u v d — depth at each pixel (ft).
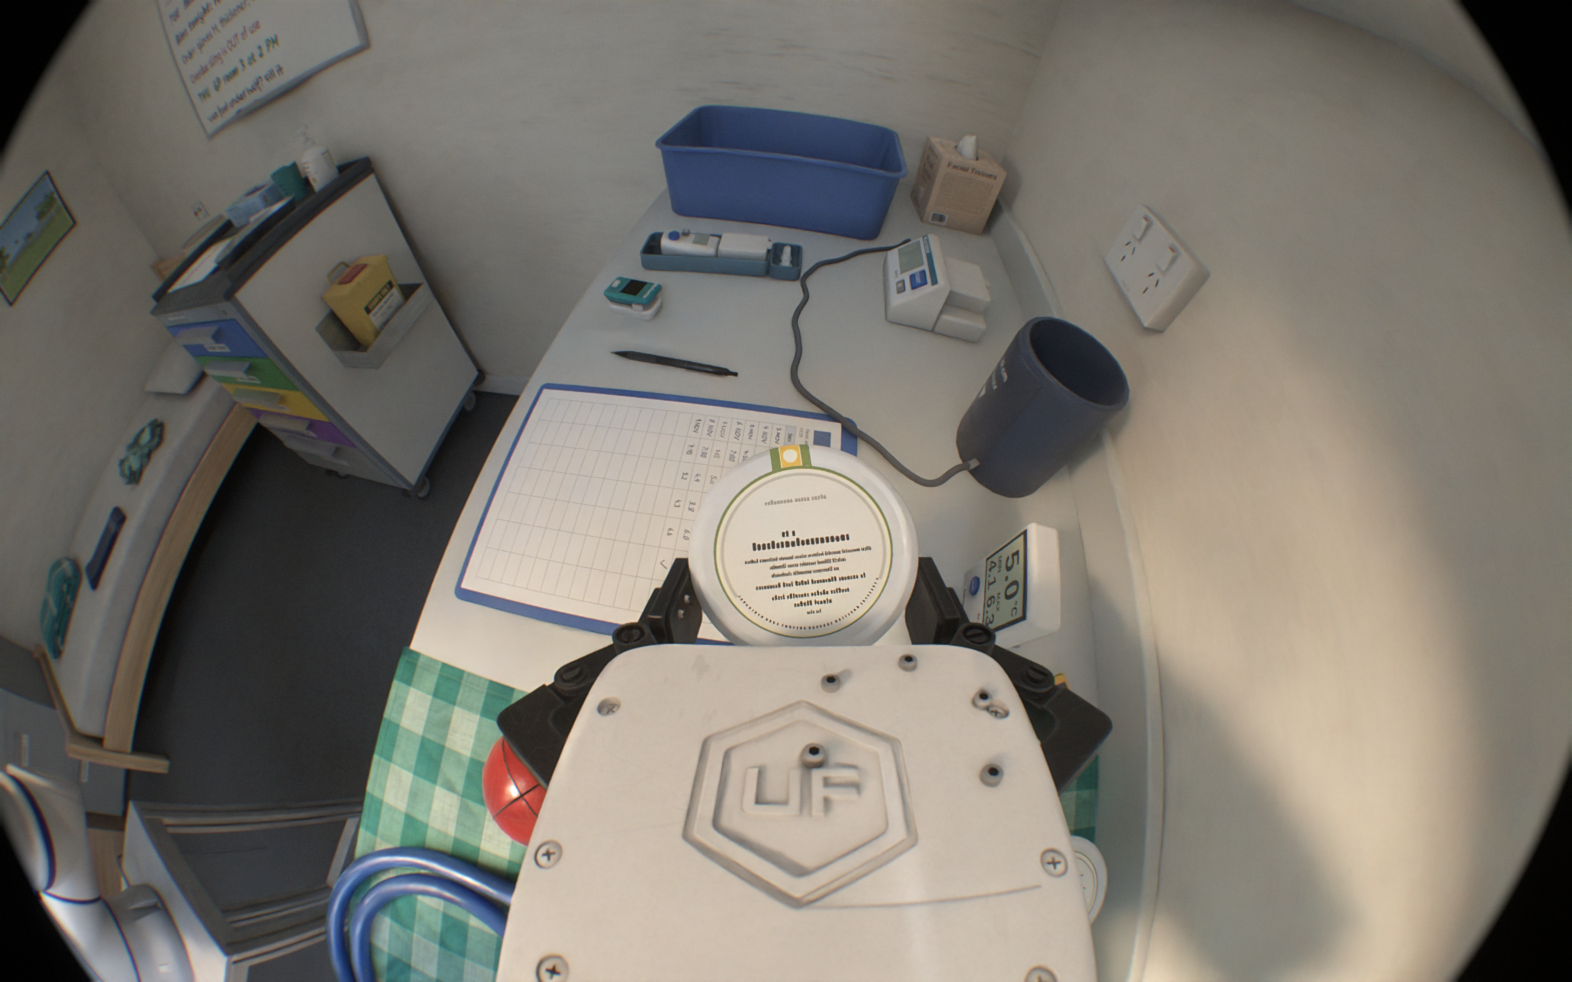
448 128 2.135
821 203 1.784
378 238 2.540
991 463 1.209
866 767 0.229
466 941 0.566
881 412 1.400
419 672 0.879
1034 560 0.808
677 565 0.527
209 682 2.575
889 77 1.836
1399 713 0.224
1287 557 0.546
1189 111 0.708
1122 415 1.163
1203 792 0.580
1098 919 0.631
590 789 0.214
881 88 1.904
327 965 1.488
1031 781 0.205
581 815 0.197
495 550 1.054
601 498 1.158
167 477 2.414
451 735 0.819
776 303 1.631
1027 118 1.752
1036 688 0.340
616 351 1.422
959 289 1.526
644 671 0.309
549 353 1.428
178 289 1.456
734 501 0.548
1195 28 0.551
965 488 1.285
